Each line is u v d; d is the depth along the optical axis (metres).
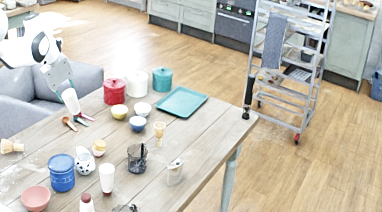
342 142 3.688
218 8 5.384
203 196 2.846
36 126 1.876
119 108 2.057
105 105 2.131
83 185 1.559
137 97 2.248
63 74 1.531
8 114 2.230
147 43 5.377
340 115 4.168
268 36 3.285
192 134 1.979
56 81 1.519
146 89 2.276
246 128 2.084
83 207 1.340
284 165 3.277
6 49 1.320
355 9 4.510
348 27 4.539
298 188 3.027
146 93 2.289
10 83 2.525
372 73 5.103
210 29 5.547
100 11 6.455
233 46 5.513
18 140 1.758
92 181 1.587
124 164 1.710
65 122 1.907
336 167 3.318
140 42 5.383
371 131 3.933
